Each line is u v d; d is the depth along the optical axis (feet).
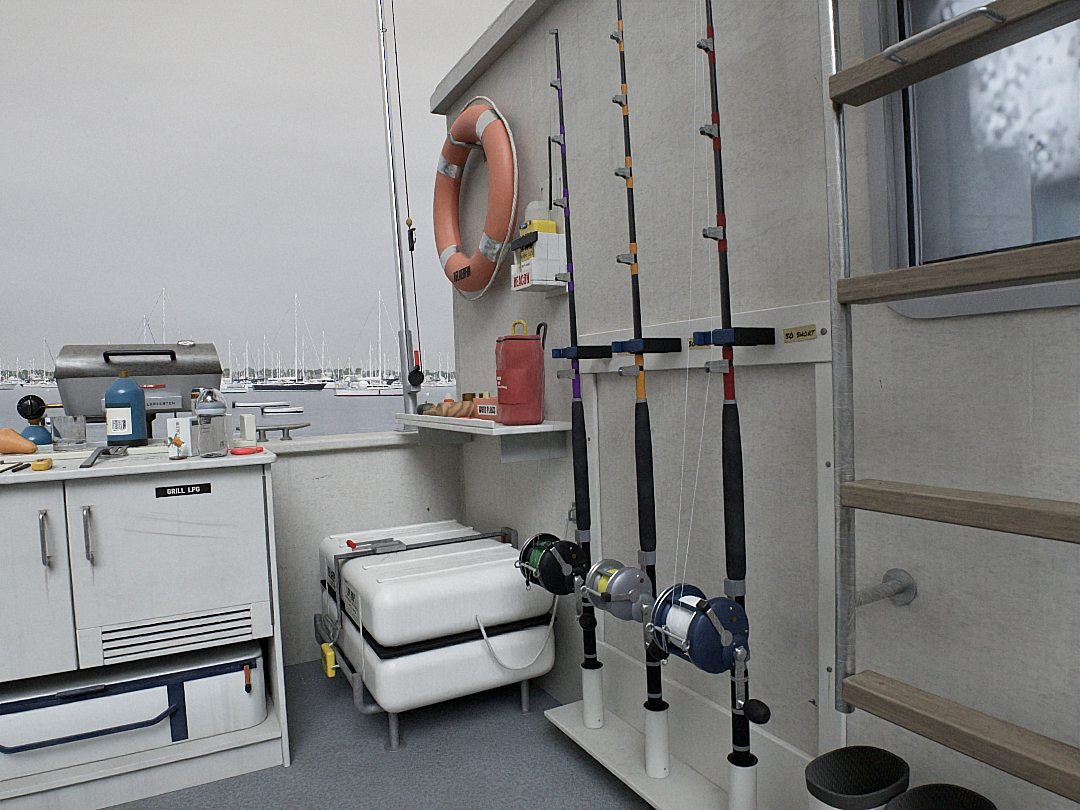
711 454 4.574
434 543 6.910
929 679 3.256
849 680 3.079
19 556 4.671
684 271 4.723
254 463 5.331
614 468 5.596
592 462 5.801
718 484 4.528
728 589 3.921
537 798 5.045
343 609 6.593
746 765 3.938
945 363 3.131
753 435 4.231
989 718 2.651
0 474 4.569
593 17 5.530
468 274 7.162
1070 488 2.682
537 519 6.835
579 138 5.814
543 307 6.518
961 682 3.113
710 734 4.607
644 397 4.617
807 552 3.898
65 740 4.819
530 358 5.858
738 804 3.950
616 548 5.624
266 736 5.476
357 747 5.857
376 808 4.970
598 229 5.631
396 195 8.983
